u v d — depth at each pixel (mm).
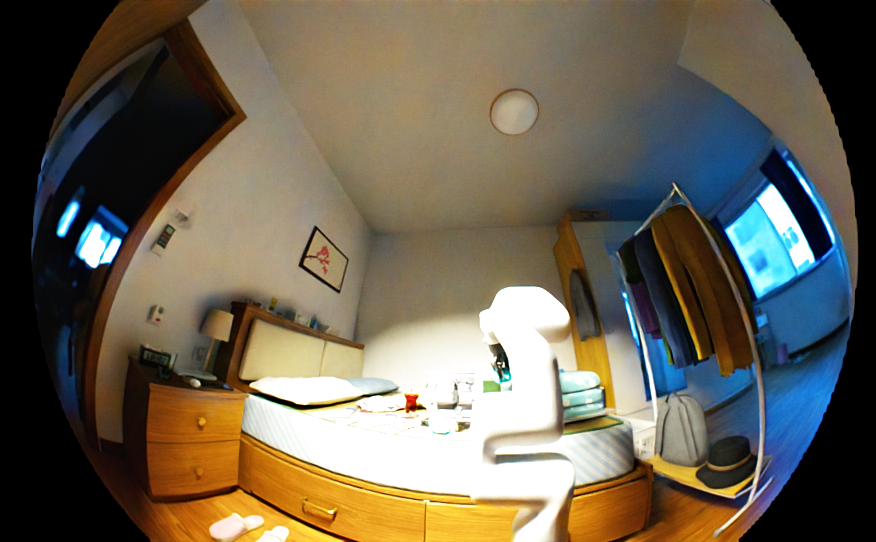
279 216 1398
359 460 565
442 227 2936
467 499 464
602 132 1555
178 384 398
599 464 454
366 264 2843
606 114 1401
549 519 164
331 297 2023
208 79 664
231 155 947
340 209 2255
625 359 1323
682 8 461
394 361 2156
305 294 1654
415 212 2673
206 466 340
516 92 1344
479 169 2069
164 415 285
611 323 1496
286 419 652
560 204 2434
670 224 651
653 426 686
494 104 1456
